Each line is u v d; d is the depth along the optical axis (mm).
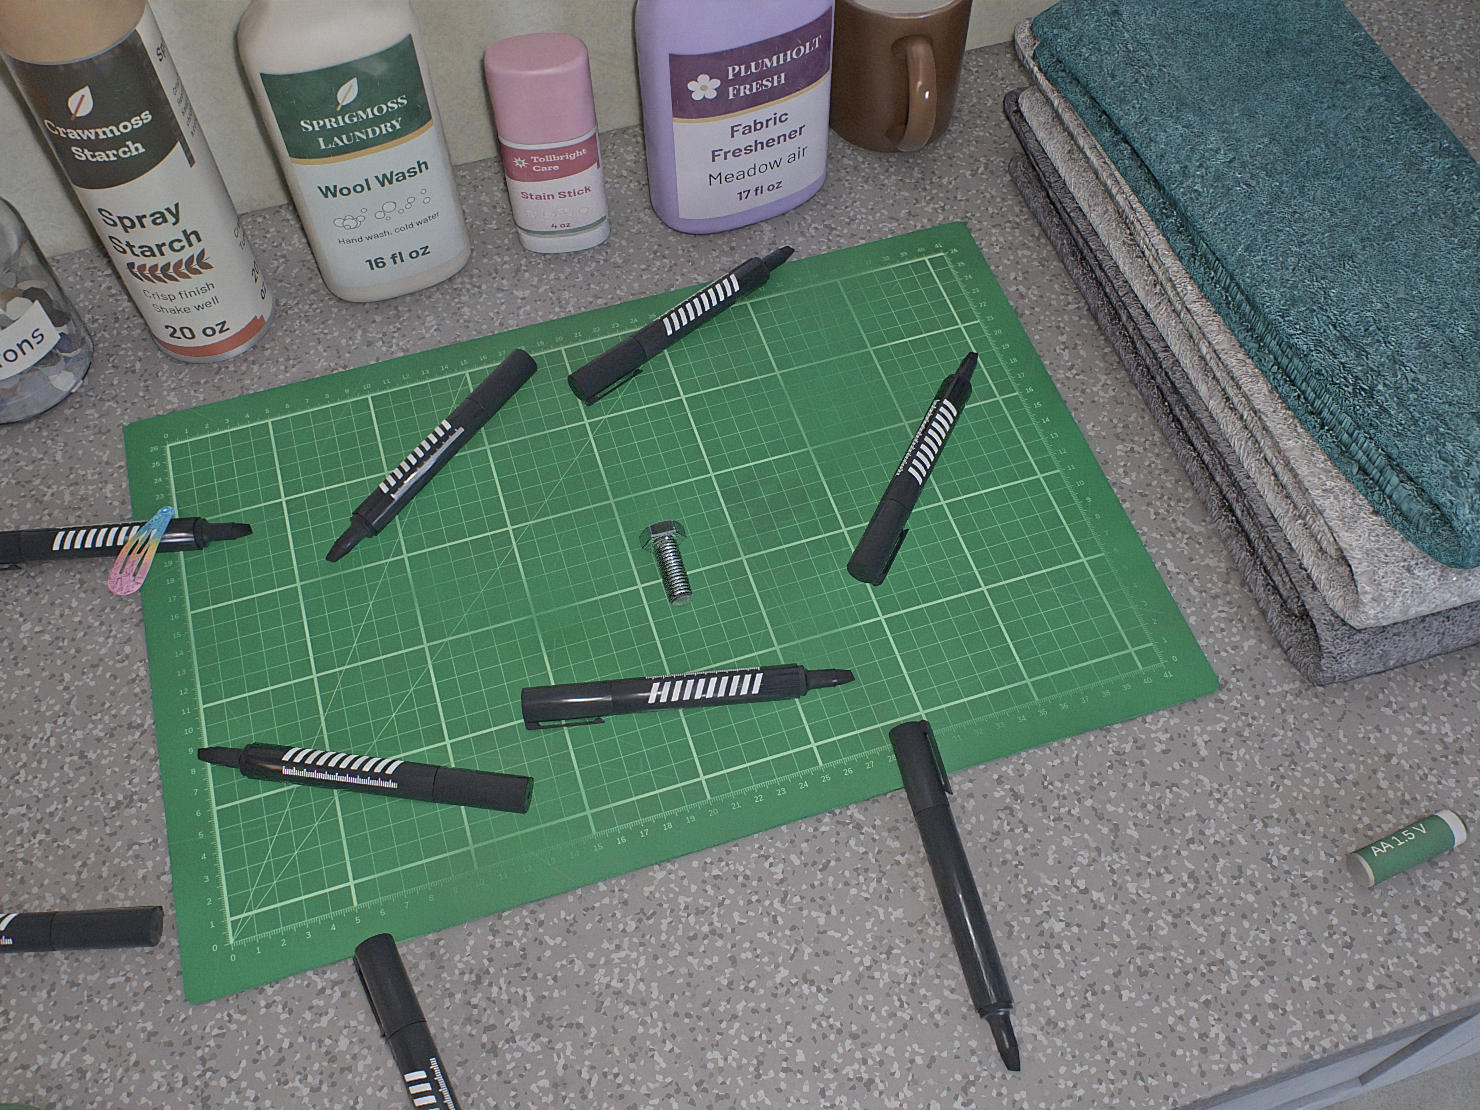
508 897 585
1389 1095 1408
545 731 625
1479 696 632
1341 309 593
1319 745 620
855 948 575
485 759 618
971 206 794
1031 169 794
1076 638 646
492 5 758
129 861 598
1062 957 573
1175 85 666
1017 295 759
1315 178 634
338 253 726
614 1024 561
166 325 719
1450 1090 1410
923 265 768
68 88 593
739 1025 560
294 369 738
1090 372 731
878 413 715
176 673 642
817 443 706
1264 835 599
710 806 605
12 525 689
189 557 674
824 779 611
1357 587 573
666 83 697
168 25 711
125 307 762
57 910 587
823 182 797
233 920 582
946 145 820
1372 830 599
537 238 769
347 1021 562
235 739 624
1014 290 761
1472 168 630
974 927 563
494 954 576
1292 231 617
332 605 660
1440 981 566
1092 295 746
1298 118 655
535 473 698
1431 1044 1084
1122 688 633
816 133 755
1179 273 651
